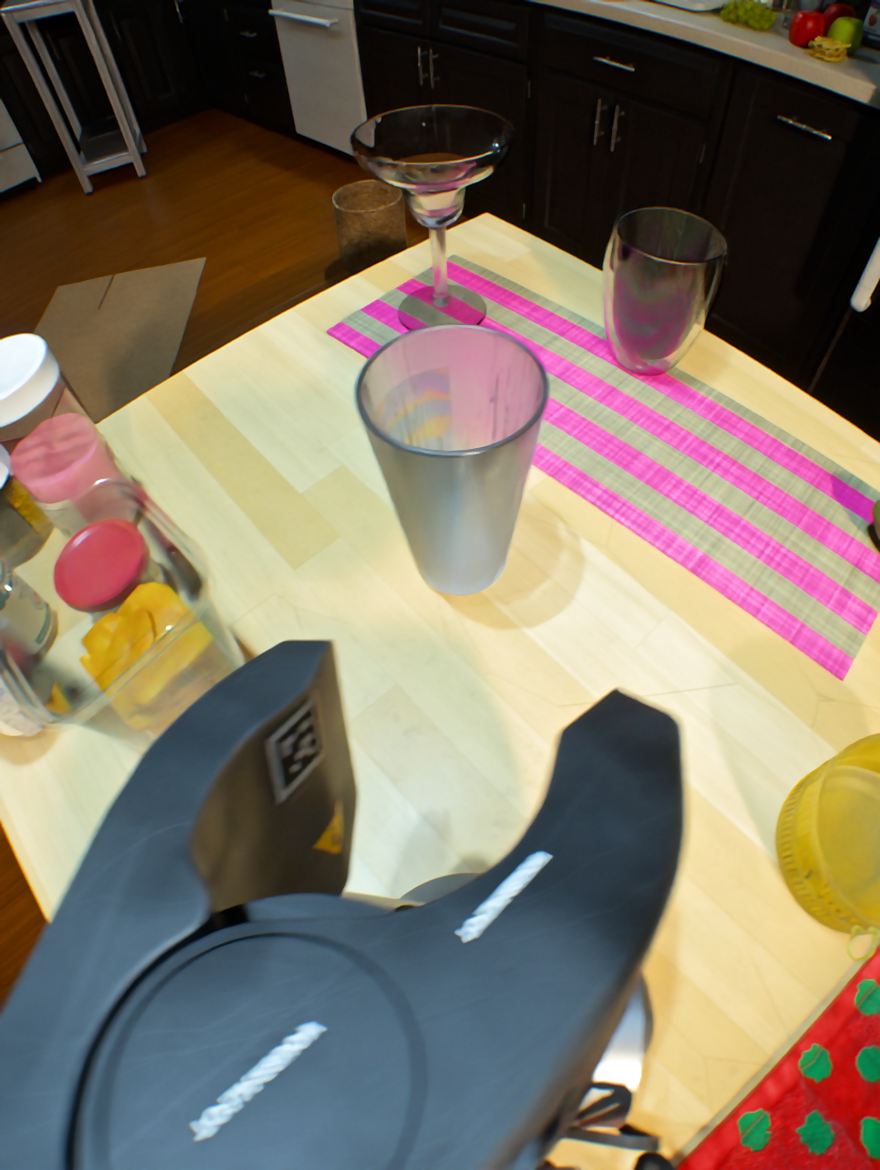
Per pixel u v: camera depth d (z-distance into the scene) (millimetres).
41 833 307
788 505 420
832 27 1082
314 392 484
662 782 106
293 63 2291
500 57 1622
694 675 358
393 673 361
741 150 1303
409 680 358
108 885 80
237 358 509
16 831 307
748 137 1273
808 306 1439
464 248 593
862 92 1014
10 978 990
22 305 2148
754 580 388
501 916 80
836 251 1290
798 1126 232
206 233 2342
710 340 518
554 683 357
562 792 101
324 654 142
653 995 270
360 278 567
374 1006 68
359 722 345
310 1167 53
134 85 2750
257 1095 59
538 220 1947
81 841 306
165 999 67
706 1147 230
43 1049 60
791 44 1123
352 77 2106
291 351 512
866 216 1183
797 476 434
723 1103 242
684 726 342
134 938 74
